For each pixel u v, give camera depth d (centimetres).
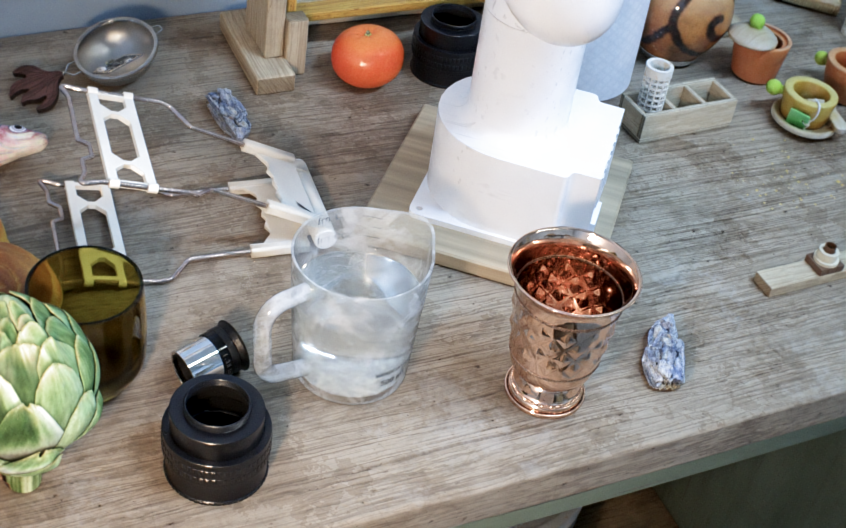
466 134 101.6
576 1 82.6
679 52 127.7
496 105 99.8
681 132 121.2
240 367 90.3
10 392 71.4
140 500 82.5
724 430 94.5
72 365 73.9
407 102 120.0
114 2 123.5
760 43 126.0
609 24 85.3
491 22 96.8
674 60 129.3
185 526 81.4
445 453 88.8
